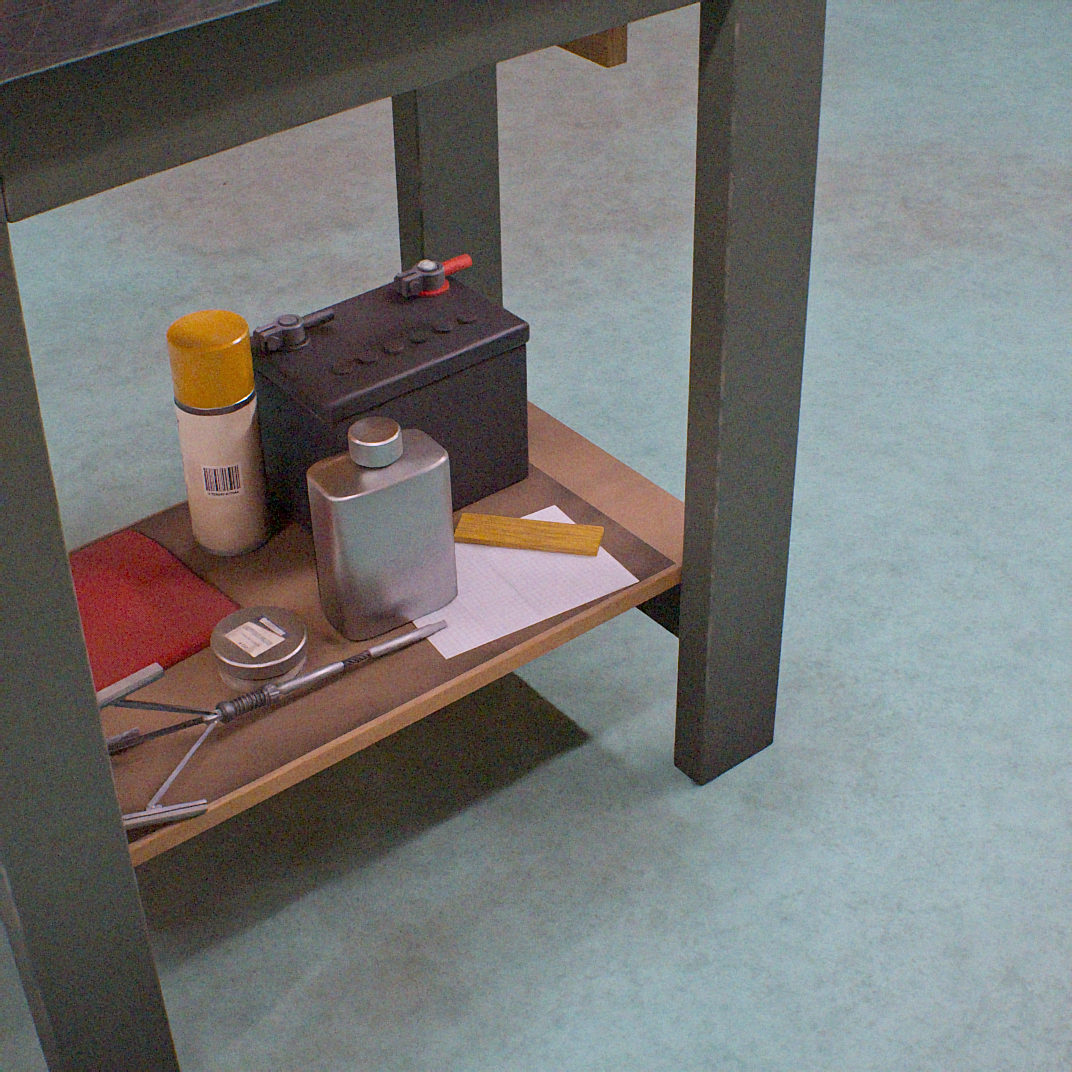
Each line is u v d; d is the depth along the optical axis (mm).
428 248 1669
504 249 2456
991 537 1931
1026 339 2256
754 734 1656
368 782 1655
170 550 1565
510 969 1479
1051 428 2096
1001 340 2254
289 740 1374
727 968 1475
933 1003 1439
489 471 1604
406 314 1563
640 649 1796
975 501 1983
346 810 1627
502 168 2657
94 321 2327
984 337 2260
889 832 1592
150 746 1370
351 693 1416
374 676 1431
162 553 1548
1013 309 2316
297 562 1548
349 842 1595
